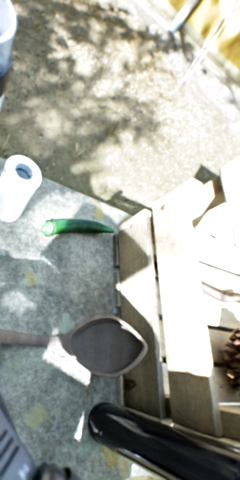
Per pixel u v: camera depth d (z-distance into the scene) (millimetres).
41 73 1524
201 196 260
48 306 300
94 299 335
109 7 2196
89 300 330
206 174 2181
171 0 2642
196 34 2885
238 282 500
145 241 311
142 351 234
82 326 281
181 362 235
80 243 350
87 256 350
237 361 379
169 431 200
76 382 290
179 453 178
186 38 2892
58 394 276
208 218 320
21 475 106
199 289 236
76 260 339
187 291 243
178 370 236
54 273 317
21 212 293
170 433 197
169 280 265
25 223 317
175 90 2362
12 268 292
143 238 316
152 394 259
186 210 263
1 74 150
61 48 1689
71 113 1551
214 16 2726
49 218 337
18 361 265
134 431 221
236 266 464
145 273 301
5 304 276
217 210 302
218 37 2891
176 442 186
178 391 232
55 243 330
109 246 375
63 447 263
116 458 287
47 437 258
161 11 2712
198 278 240
